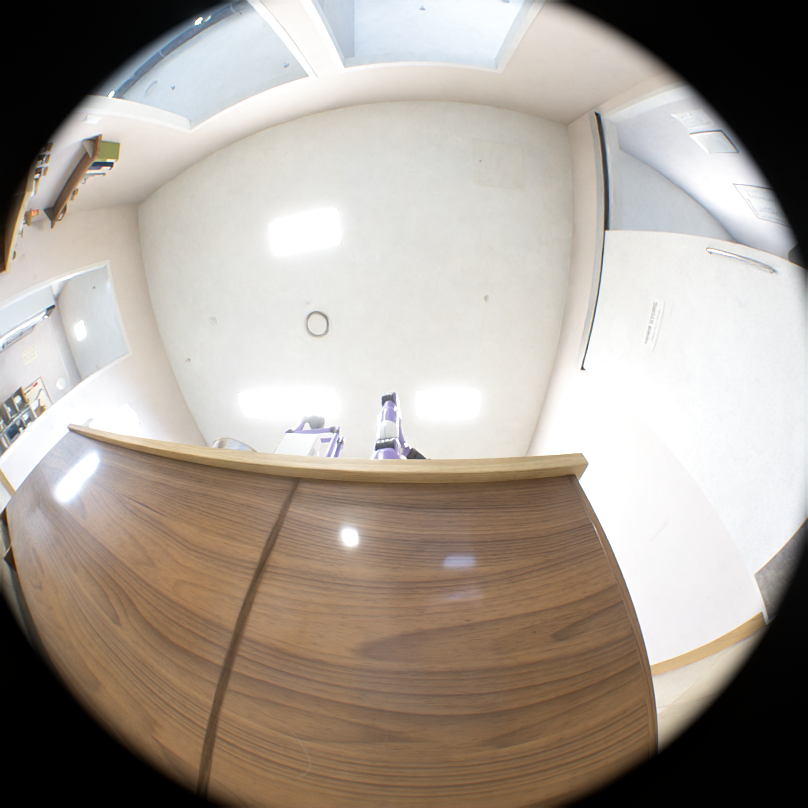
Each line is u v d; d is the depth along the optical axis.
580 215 1.296
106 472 0.453
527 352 2.137
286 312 2.088
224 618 0.235
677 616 0.385
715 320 0.426
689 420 0.642
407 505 0.438
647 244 0.733
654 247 0.690
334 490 0.474
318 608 0.276
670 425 0.774
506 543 0.351
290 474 0.504
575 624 0.207
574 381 1.817
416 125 1.148
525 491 0.438
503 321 2.007
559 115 0.791
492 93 0.778
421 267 1.827
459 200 1.496
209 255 1.754
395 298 1.984
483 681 0.174
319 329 2.174
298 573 0.322
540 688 0.144
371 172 1.409
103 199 0.706
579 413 1.748
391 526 0.401
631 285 0.965
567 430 1.931
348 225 1.663
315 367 2.383
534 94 0.650
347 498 0.457
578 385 1.758
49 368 1.754
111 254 1.195
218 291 1.964
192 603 0.239
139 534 0.319
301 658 0.207
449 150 1.259
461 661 0.204
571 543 0.324
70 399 1.007
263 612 0.258
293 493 0.466
